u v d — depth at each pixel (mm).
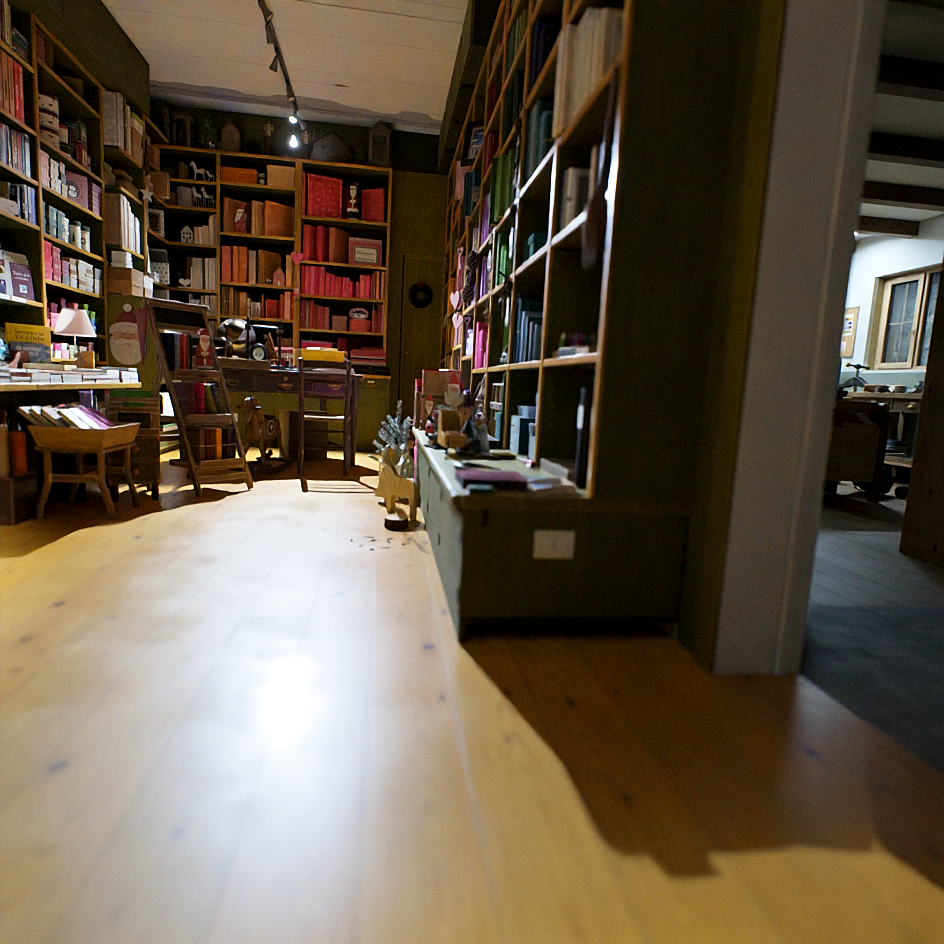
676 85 1669
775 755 1332
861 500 5050
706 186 1719
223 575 2317
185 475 4481
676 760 1294
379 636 1841
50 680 1481
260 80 5649
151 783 1133
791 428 1634
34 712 1342
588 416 1934
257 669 1593
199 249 6369
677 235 1727
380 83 5582
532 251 2792
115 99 4994
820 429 1646
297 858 975
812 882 984
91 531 2831
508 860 995
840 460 4901
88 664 1571
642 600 1886
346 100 5959
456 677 1609
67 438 2938
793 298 1584
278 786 1144
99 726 1303
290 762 1217
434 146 6672
